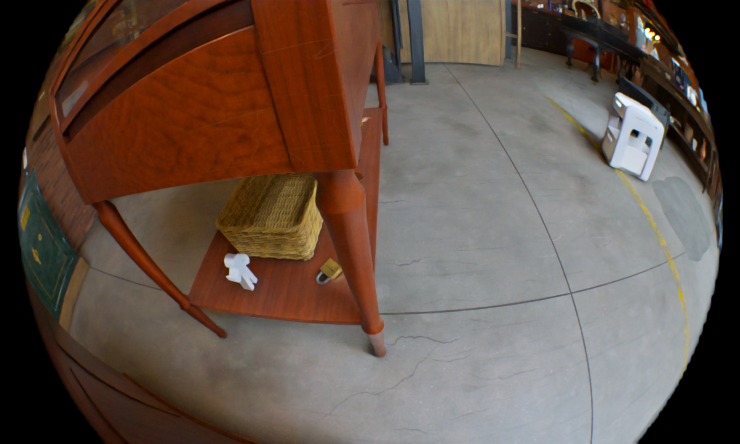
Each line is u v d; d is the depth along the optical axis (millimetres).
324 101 185
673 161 1103
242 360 660
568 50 2662
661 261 613
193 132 206
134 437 87
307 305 557
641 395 281
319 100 184
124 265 968
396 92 1986
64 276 689
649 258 653
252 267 644
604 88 2324
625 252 719
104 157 220
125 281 890
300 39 151
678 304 419
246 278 570
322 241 686
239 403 555
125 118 186
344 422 526
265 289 594
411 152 1331
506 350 608
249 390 589
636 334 473
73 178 240
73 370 90
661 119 1047
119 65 139
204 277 630
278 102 185
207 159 228
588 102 1840
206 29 152
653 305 506
